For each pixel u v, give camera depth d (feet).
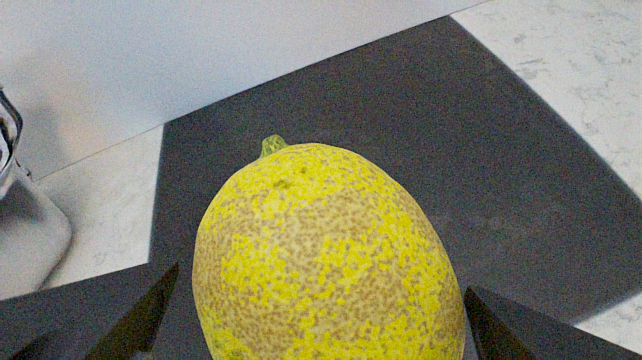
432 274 0.317
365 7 1.228
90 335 0.213
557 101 0.902
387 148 0.966
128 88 1.244
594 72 0.927
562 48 1.022
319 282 0.285
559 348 0.248
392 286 0.294
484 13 1.244
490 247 0.718
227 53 1.240
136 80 1.232
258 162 0.355
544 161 0.804
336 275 0.287
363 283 0.288
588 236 0.667
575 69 0.954
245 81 1.320
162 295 0.322
